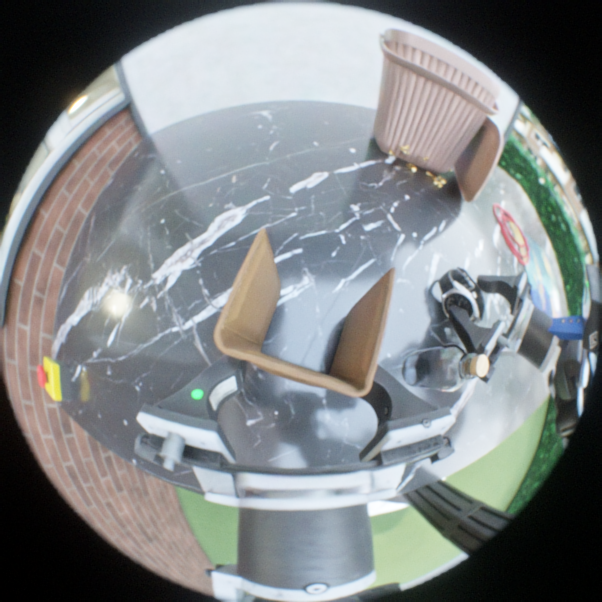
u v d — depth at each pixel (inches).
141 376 7.31
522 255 9.21
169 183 10.75
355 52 9.10
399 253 8.96
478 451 5.81
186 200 10.07
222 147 11.73
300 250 8.94
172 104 15.86
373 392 4.62
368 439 6.72
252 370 7.56
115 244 9.46
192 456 2.58
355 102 19.85
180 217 9.69
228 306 3.78
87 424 5.98
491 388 6.90
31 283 5.72
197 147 12.06
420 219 9.65
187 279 8.61
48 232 7.52
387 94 6.41
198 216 9.64
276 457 6.55
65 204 9.28
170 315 8.14
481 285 7.58
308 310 8.20
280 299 8.33
